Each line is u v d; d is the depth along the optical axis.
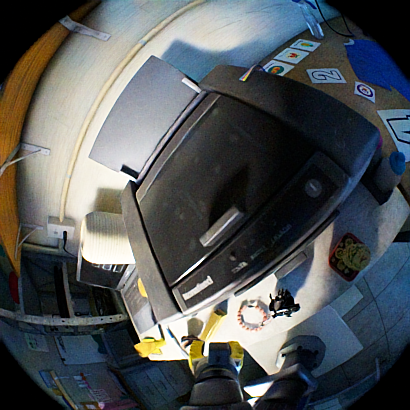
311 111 0.111
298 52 0.263
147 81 0.212
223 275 0.150
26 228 0.350
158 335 0.455
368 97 0.146
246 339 0.273
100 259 0.286
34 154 0.243
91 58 0.169
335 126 0.096
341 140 0.093
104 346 0.953
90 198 0.487
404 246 0.358
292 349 0.299
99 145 0.263
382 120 0.136
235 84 0.177
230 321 0.308
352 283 0.173
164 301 0.199
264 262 0.128
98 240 0.272
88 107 0.275
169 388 0.886
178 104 0.258
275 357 0.352
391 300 0.332
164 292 0.201
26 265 0.421
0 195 0.128
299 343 0.293
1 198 0.135
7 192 0.171
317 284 0.217
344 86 0.191
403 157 0.063
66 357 0.667
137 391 0.717
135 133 0.273
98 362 0.949
